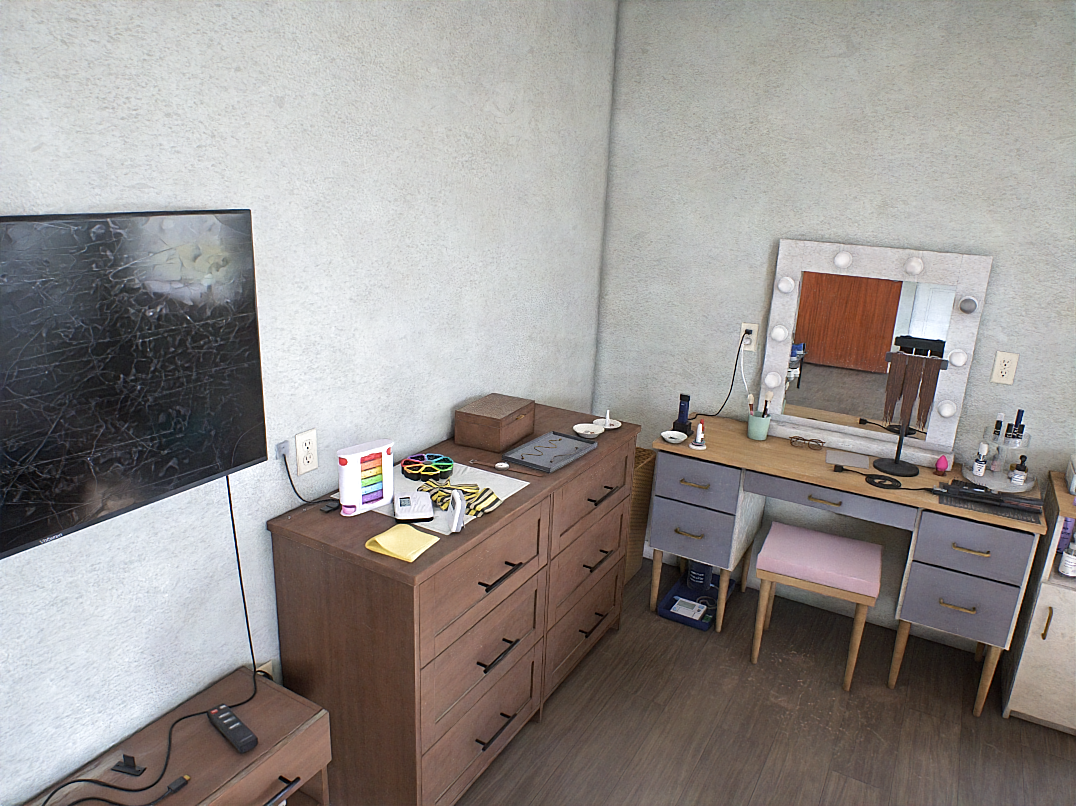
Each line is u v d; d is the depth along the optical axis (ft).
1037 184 7.992
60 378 4.125
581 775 7.291
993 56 7.918
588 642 8.814
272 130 5.490
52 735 4.828
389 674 5.831
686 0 9.381
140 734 5.342
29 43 3.993
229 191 5.270
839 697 8.556
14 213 4.092
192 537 5.531
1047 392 8.402
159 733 5.362
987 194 8.251
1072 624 7.671
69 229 4.021
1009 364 8.515
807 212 9.260
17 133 4.029
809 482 8.463
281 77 5.470
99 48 4.318
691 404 10.647
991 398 8.707
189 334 4.790
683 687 8.638
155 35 4.593
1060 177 7.873
